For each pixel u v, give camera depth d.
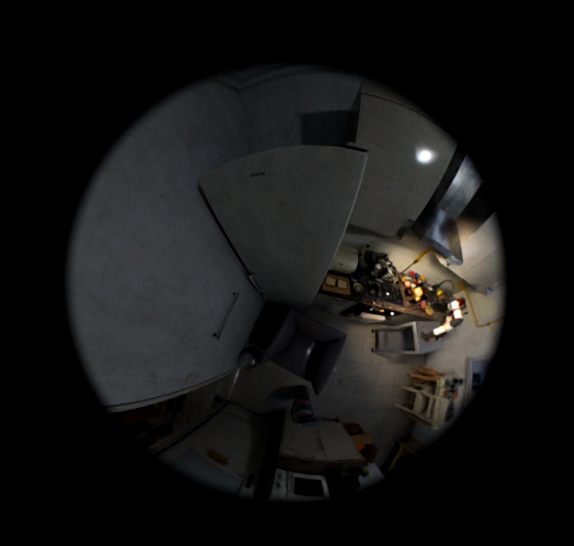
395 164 0.159
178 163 0.156
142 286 0.201
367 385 0.911
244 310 1.113
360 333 1.398
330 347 0.847
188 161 0.187
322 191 0.225
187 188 0.262
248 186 0.261
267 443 0.375
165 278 0.305
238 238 0.524
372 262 0.894
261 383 1.146
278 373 1.228
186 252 0.389
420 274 0.765
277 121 0.236
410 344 1.033
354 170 0.144
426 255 0.557
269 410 0.889
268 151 0.156
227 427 0.458
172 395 0.225
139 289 0.189
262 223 0.396
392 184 0.242
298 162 0.172
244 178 0.236
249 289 1.135
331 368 0.709
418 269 0.739
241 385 1.118
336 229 0.317
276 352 0.889
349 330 1.459
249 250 0.596
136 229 0.136
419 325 0.570
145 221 0.159
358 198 0.398
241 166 0.199
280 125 0.262
